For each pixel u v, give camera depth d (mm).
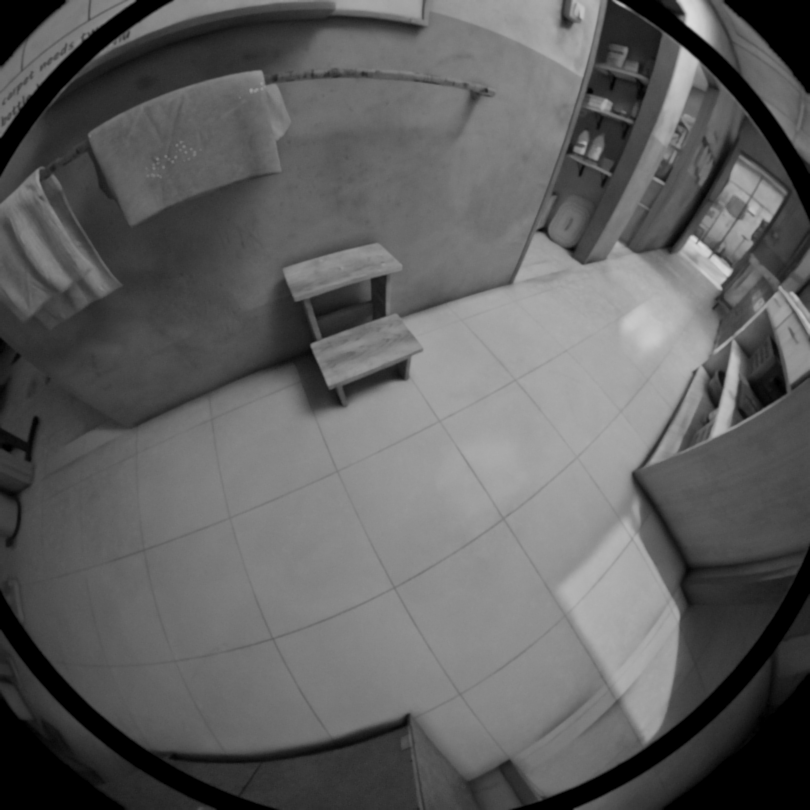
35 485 548
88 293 363
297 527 670
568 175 1464
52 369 420
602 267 1658
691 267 2273
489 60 374
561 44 319
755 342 641
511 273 1288
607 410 917
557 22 246
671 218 1764
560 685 386
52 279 252
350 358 758
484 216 879
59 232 215
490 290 1319
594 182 1319
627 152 896
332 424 861
